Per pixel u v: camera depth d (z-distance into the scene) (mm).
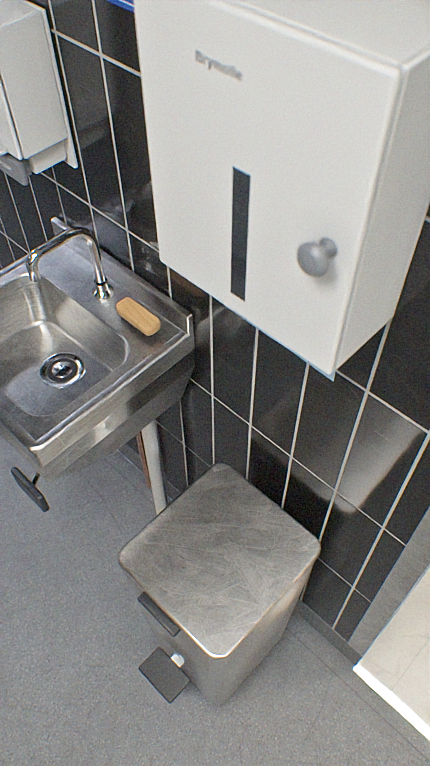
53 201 1244
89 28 841
